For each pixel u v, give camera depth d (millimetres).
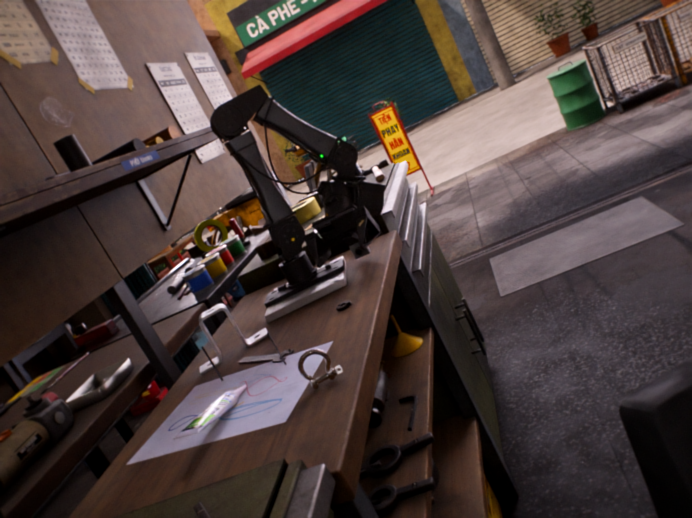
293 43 11544
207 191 1640
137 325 1154
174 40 1846
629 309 2188
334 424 710
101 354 1494
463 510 1252
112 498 815
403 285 1448
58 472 904
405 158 5608
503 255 3275
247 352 1121
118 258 1167
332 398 776
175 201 1345
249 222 5733
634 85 5220
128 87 1467
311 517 500
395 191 1681
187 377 1156
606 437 1652
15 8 1181
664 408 376
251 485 570
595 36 11425
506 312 2636
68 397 1244
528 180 4443
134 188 1316
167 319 1503
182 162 1573
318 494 527
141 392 1143
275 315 1230
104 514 782
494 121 7910
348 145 1266
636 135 4181
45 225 1021
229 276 1667
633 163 3663
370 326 945
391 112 5487
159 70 1658
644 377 1805
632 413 396
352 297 1124
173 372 1198
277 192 1236
